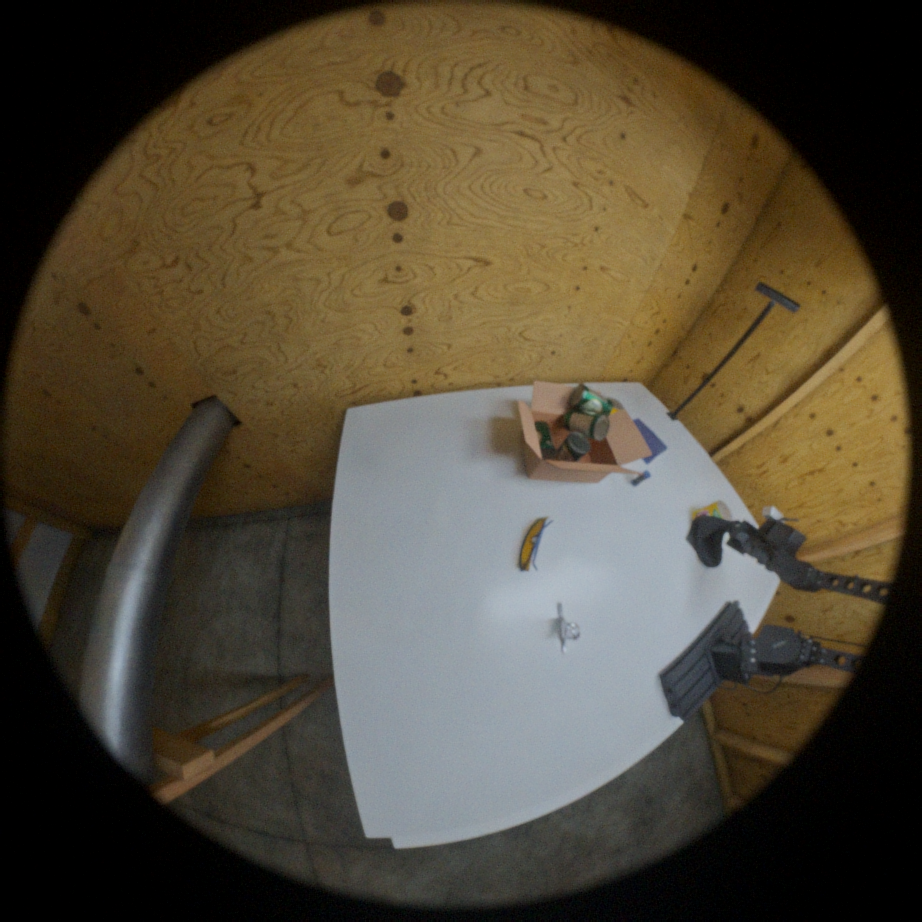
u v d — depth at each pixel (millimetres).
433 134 178
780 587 316
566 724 208
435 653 302
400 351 599
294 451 835
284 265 311
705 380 554
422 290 461
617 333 668
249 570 980
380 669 276
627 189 253
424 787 143
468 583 385
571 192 281
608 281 486
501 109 141
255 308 358
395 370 652
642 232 343
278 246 275
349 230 302
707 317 562
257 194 177
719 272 403
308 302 401
